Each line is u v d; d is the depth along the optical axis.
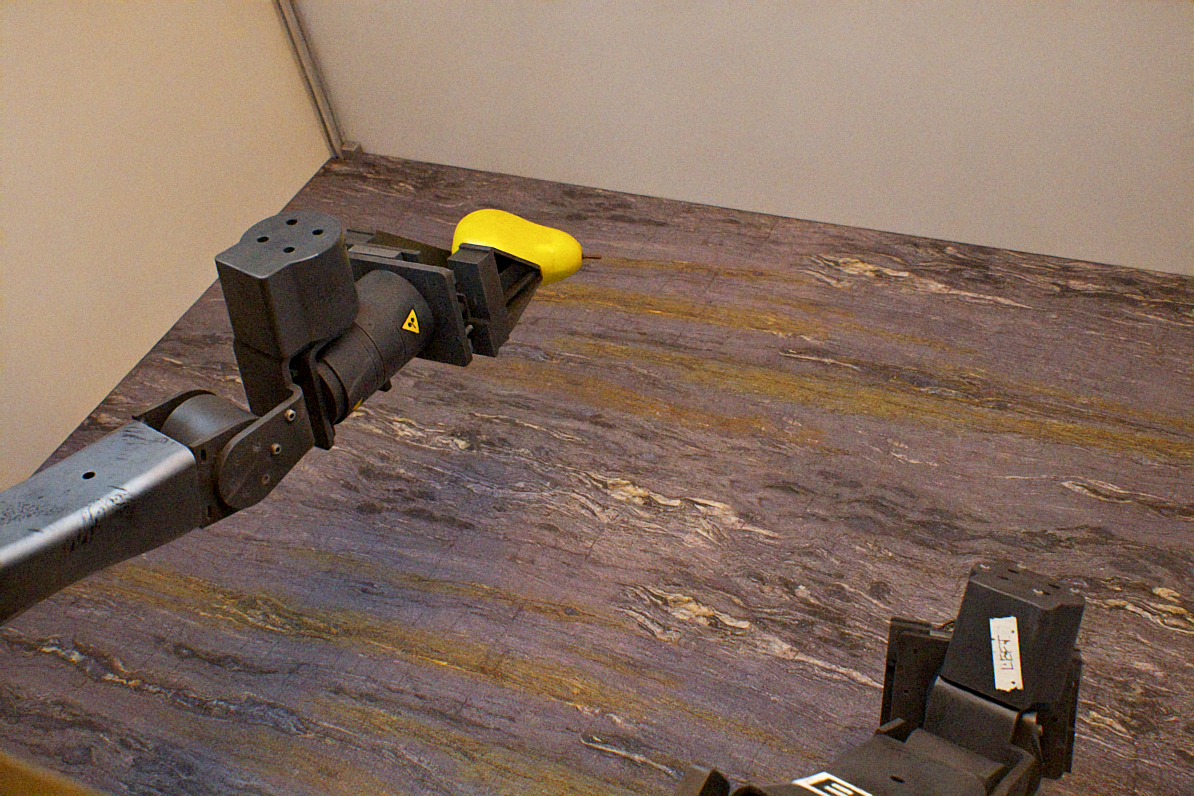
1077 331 1.279
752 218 1.486
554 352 1.386
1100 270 1.332
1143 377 1.225
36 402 1.380
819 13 1.286
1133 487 1.141
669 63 1.405
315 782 1.076
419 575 1.207
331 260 0.793
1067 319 1.292
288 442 0.804
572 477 1.258
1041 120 1.260
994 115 1.278
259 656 1.174
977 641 0.730
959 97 1.281
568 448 1.286
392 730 1.097
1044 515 1.136
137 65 1.417
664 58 1.403
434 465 1.301
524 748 1.063
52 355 1.387
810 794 0.566
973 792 0.641
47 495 0.725
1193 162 1.223
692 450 1.256
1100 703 1.008
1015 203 1.334
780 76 1.354
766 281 1.407
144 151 1.446
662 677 1.087
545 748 1.060
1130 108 1.214
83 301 1.409
